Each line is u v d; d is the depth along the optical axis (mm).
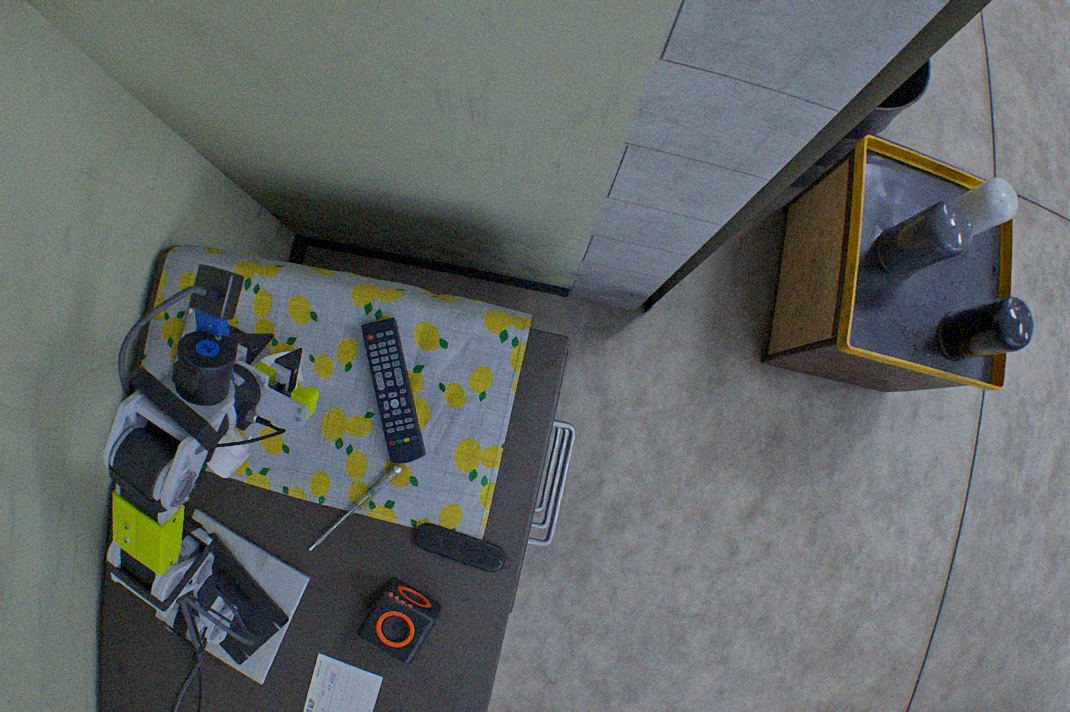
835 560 1727
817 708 1689
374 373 981
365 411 1001
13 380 712
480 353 1009
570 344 1768
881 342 1290
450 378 1005
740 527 1733
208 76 753
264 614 954
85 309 861
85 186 790
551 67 621
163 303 537
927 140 1835
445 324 1008
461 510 990
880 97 521
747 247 1795
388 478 977
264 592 961
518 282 1715
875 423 1760
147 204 970
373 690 965
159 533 566
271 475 991
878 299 1297
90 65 714
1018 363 1780
